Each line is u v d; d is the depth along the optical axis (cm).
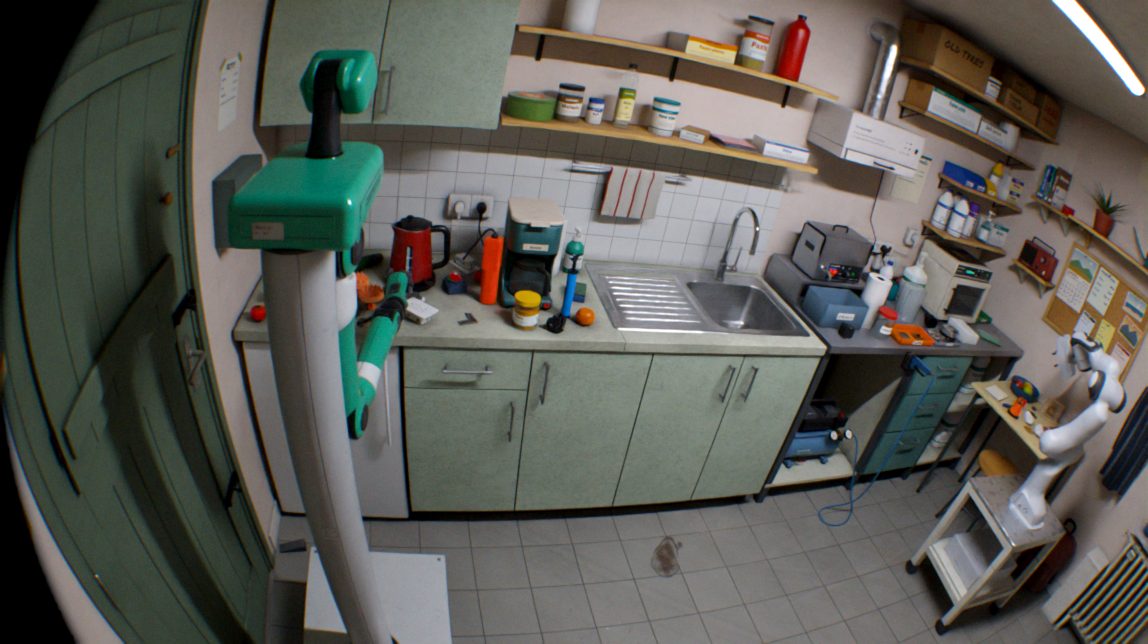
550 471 210.7
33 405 34.1
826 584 226.3
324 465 85.7
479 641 173.3
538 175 210.7
